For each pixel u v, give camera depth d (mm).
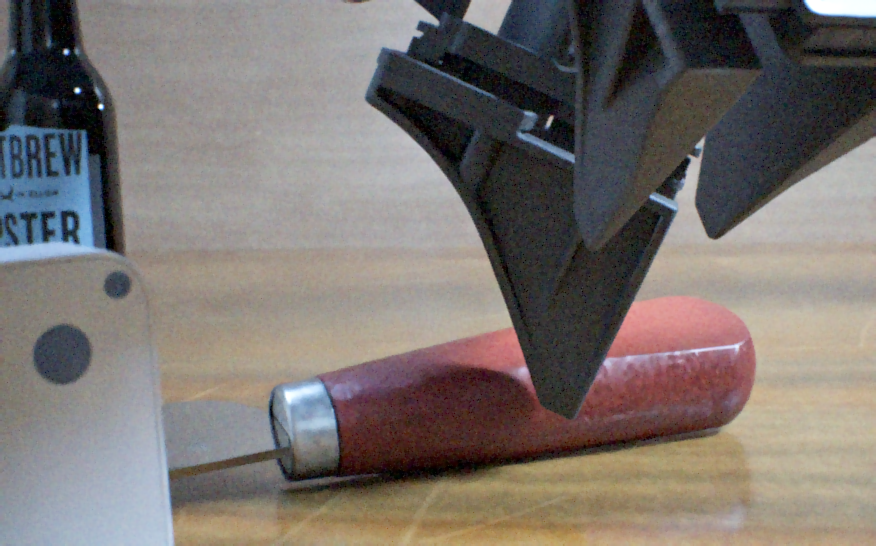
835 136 296
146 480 222
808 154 302
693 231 1061
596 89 299
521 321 404
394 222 1099
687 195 1057
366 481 410
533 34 405
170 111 1114
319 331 692
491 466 423
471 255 1022
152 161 1124
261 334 688
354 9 1074
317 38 1083
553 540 349
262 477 417
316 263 1001
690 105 256
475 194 390
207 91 1105
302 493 398
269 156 1106
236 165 1112
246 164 1111
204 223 1126
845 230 1042
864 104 287
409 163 1089
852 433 448
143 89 1114
